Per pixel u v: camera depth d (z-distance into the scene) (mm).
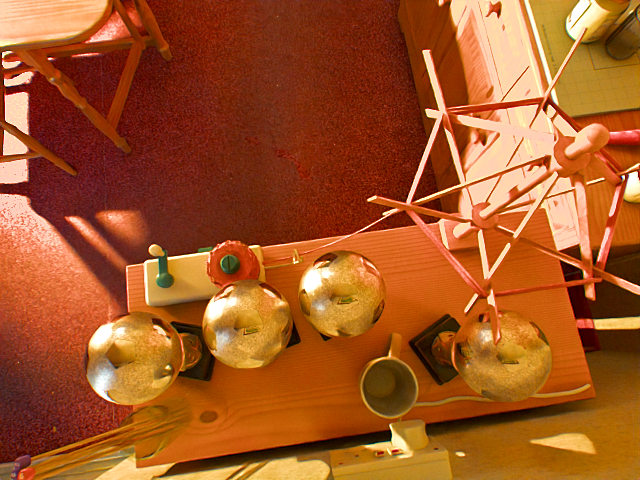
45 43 1073
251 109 1848
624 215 856
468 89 1314
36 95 1860
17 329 1646
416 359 756
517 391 474
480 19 1176
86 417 1578
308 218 1743
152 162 1794
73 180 1777
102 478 770
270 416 736
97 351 473
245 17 1947
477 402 741
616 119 901
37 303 1667
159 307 775
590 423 671
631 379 956
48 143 1812
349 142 1815
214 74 1884
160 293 747
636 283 1327
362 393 642
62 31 1072
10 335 1641
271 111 1846
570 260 568
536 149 998
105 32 1929
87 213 1746
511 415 792
